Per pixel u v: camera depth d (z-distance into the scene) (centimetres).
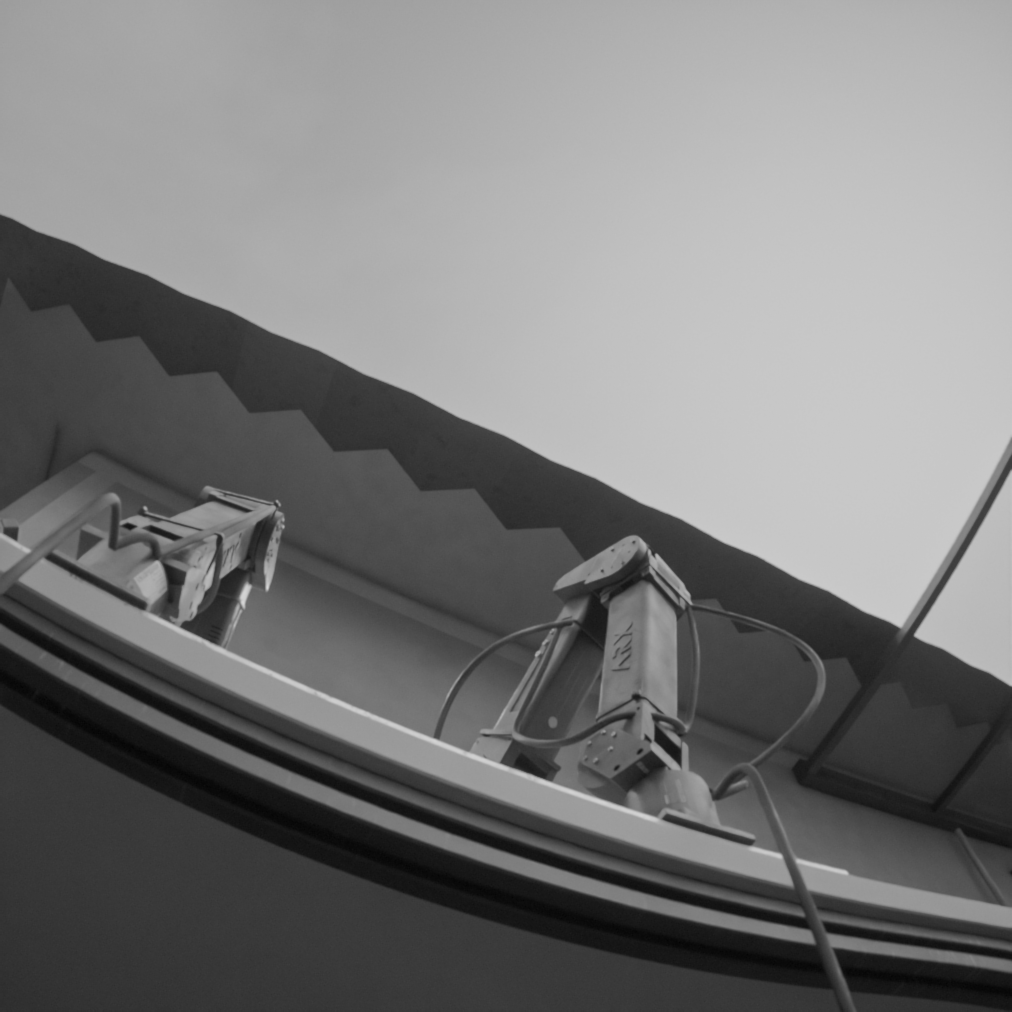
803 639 260.2
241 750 35.3
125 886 41.1
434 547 251.1
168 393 234.5
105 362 230.8
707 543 238.1
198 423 237.8
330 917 41.2
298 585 230.3
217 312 216.6
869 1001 45.7
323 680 194.1
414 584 255.3
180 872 40.4
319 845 34.3
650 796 49.0
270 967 43.2
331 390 227.3
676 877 39.3
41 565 36.4
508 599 257.0
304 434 239.1
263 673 38.5
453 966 42.6
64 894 41.9
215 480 243.9
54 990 46.5
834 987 27.0
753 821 221.0
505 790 38.9
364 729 38.4
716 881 40.2
